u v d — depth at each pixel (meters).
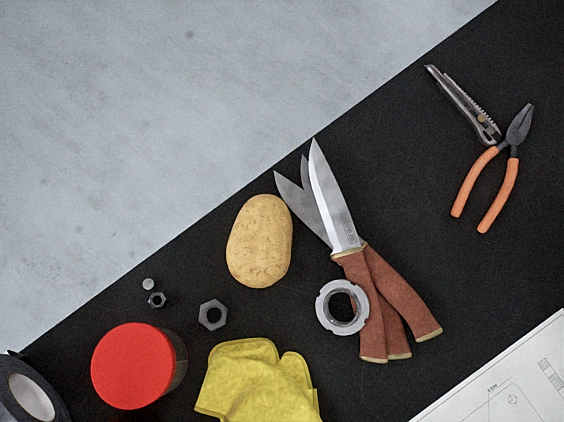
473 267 0.570
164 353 0.450
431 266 0.570
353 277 0.543
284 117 1.515
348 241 0.550
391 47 1.583
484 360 0.542
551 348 0.545
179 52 1.572
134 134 1.496
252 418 0.486
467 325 0.552
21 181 1.454
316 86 1.544
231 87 1.541
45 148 1.482
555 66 0.640
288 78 1.550
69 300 1.363
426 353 0.544
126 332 0.455
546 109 0.624
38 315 1.351
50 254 1.397
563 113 0.623
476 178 0.587
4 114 1.511
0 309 1.355
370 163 0.603
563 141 0.612
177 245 0.574
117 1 1.622
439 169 0.602
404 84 0.632
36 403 0.504
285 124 1.508
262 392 0.500
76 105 1.521
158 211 1.432
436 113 0.621
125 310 0.554
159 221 1.424
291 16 1.611
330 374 0.537
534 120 0.620
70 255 1.396
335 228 0.555
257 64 1.563
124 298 0.558
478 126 0.606
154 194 1.446
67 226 1.419
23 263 1.389
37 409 0.502
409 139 0.612
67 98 1.527
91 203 1.437
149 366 0.447
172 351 0.454
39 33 1.588
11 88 1.535
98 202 1.438
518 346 0.545
